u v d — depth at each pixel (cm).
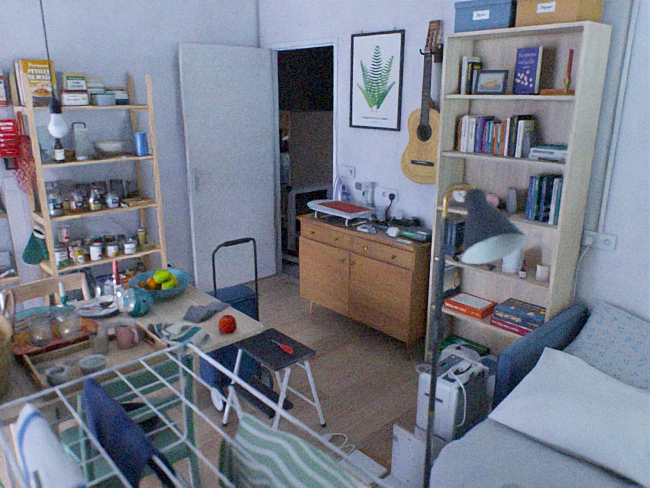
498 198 291.0
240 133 437.0
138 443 118.0
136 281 255.0
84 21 355.9
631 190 255.5
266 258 484.5
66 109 327.4
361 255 345.8
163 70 400.1
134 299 224.6
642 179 251.1
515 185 297.3
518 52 273.3
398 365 333.9
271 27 435.1
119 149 363.3
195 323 222.3
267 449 116.9
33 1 333.6
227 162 434.4
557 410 190.3
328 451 254.2
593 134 258.9
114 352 196.4
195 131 408.9
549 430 187.5
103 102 344.3
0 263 350.0
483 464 177.2
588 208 272.3
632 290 263.9
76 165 372.0
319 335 374.6
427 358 338.2
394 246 323.9
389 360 340.1
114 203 364.9
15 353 185.5
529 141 273.1
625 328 247.7
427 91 318.9
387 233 335.0
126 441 121.4
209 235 437.6
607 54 250.1
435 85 327.3
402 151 356.8
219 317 228.3
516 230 120.4
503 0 258.1
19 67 324.4
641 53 241.5
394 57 345.9
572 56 243.5
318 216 386.1
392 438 230.9
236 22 433.1
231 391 142.7
